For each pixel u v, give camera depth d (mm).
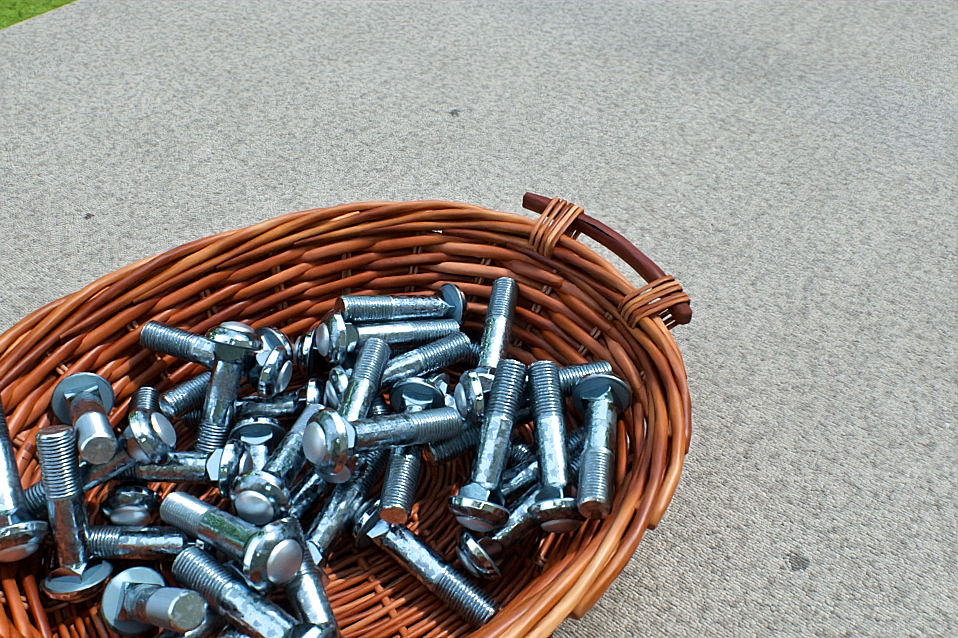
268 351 521
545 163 794
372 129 830
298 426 483
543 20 1012
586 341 528
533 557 479
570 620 471
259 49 943
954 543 511
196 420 523
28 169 768
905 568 499
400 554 452
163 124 828
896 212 751
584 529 443
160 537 452
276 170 776
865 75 932
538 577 439
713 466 548
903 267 697
